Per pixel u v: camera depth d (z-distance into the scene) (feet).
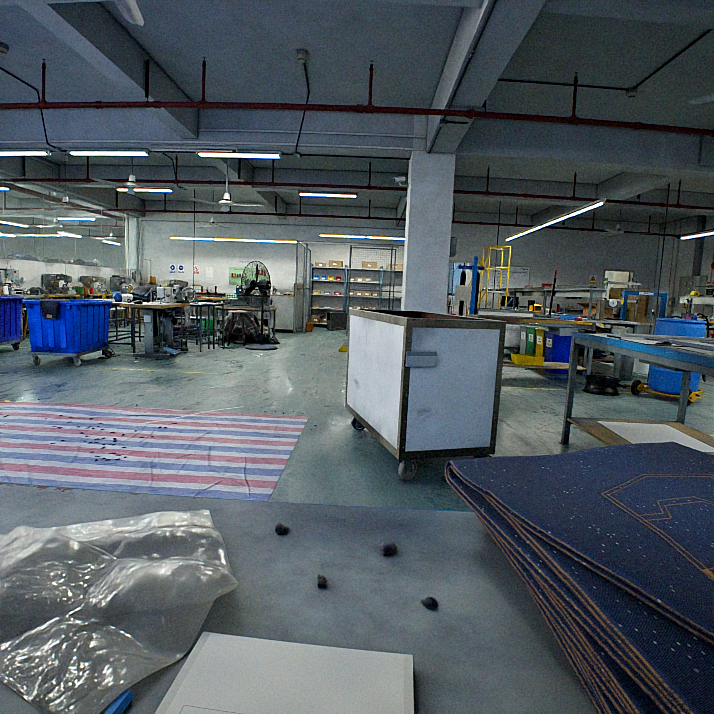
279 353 25.098
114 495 1.810
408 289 22.048
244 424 11.654
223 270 45.475
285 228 44.835
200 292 43.527
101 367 18.543
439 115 17.171
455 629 1.157
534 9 10.049
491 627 1.168
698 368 6.599
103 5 13.041
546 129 20.960
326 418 12.600
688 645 0.773
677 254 41.398
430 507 7.516
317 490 7.983
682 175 22.028
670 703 0.683
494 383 8.502
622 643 0.811
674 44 13.645
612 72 15.814
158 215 44.881
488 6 10.071
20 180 28.200
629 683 0.821
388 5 12.854
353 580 1.350
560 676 1.008
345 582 1.338
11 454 8.767
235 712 0.844
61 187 32.157
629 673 0.789
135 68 15.248
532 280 45.035
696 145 20.889
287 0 12.787
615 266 44.690
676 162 21.016
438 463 9.546
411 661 0.995
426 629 1.154
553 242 44.515
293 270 45.351
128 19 7.489
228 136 21.275
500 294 38.928
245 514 1.722
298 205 44.525
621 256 44.551
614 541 1.034
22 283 27.568
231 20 13.869
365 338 10.147
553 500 1.269
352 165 30.136
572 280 44.956
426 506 7.547
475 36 11.353
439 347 8.101
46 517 1.599
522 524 1.174
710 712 0.640
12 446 9.179
